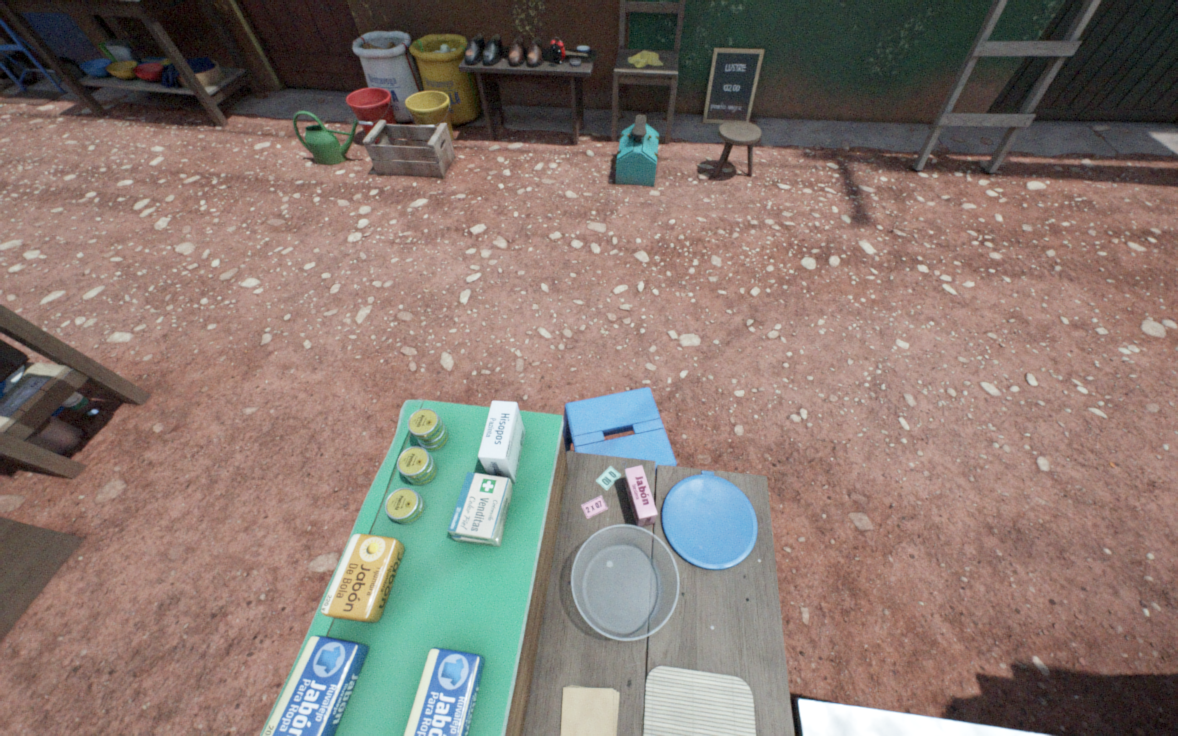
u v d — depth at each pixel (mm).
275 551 1479
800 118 3235
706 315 2102
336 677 455
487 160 2938
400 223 2540
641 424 1241
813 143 3032
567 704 618
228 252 2397
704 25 2860
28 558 1376
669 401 1816
